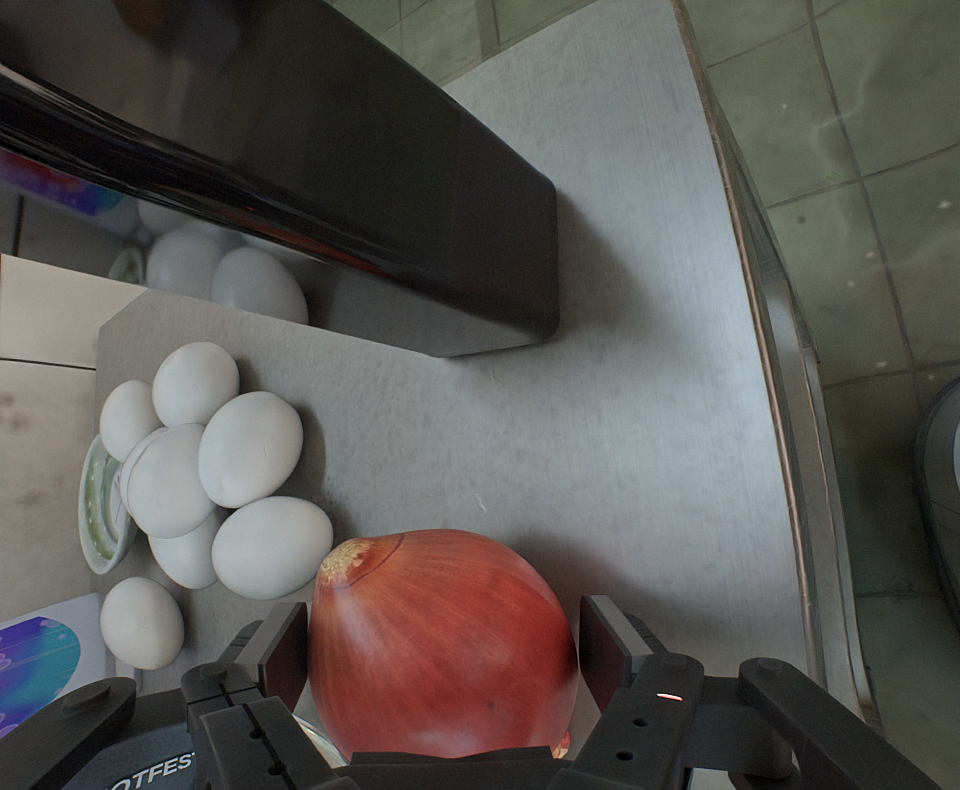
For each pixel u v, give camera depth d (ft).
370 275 0.381
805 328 1.879
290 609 0.430
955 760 2.139
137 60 0.238
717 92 2.960
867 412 2.406
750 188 0.912
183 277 0.372
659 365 0.527
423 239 0.403
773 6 2.811
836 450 2.468
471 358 0.661
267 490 0.741
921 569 2.203
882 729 1.781
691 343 0.512
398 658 0.383
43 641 1.018
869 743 0.258
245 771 0.209
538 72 0.650
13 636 1.008
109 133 0.227
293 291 0.410
